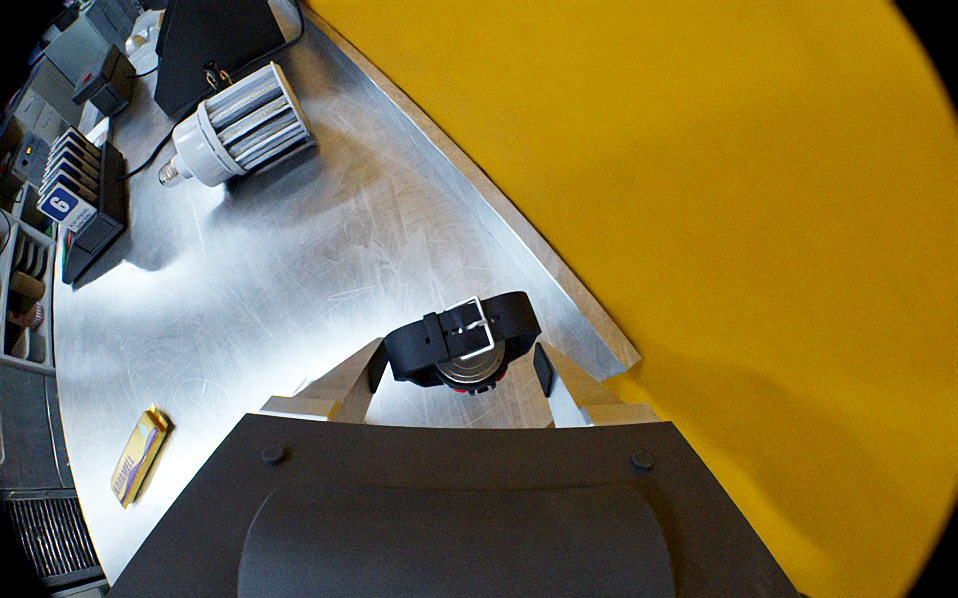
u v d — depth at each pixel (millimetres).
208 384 276
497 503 50
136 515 229
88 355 285
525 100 185
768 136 83
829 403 107
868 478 94
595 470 74
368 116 380
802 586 168
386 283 306
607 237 201
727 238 123
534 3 127
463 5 166
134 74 496
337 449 77
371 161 354
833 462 113
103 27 1518
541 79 161
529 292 300
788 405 131
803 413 124
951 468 53
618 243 195
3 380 564
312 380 265
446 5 179
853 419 96
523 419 266
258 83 285
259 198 344
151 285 313
